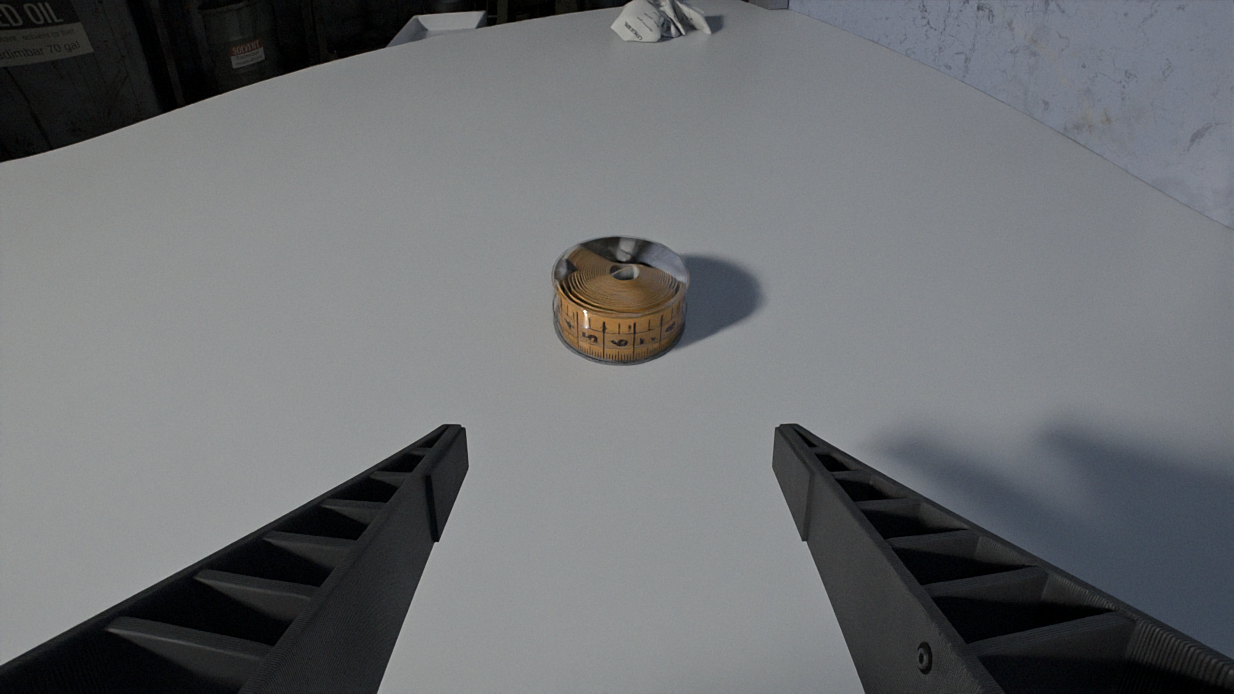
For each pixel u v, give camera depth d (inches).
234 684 2.18
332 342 11.43
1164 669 2.06
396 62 23.31
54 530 7.83
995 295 13.11
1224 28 15.33
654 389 10.83
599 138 17.95
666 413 10.44
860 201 15.85
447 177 16.12
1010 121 21.57
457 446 5.06
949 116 21.12
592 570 8.31
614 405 10.54
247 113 20.06
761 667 7.28
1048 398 10.76
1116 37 17.93
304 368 10.90
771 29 27.78
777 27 28.15
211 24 98.23
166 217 14.85
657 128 18.58
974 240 14.78
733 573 8.30
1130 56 17.77
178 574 2.61
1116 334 12.24
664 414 10.42
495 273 13.10
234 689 2.18
